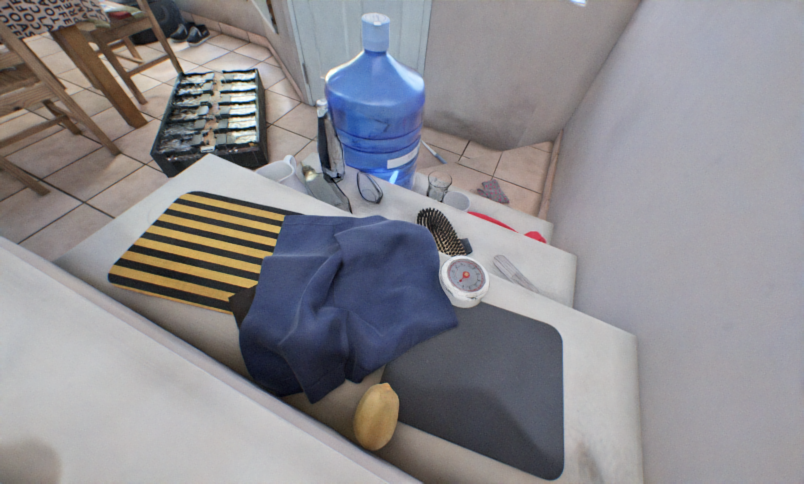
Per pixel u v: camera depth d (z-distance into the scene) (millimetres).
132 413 148
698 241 355
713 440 252
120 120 1842
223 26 2647
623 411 328
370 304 369
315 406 306
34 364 157
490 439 298
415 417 304
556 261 659
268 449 144
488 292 402
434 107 1721
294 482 138
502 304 393
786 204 272
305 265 378
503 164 1400
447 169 1342
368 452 271
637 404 338
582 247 677
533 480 284
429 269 408
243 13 2468
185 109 1711
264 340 314
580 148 1034
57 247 1292
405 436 296
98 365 159
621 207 574
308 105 2129
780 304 244
